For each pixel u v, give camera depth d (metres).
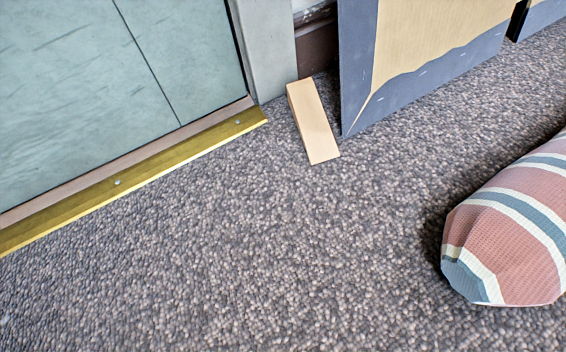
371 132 0.340
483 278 0.186
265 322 0.236
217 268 0.267
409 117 0.347
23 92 0.258
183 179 0.334
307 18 0.345
